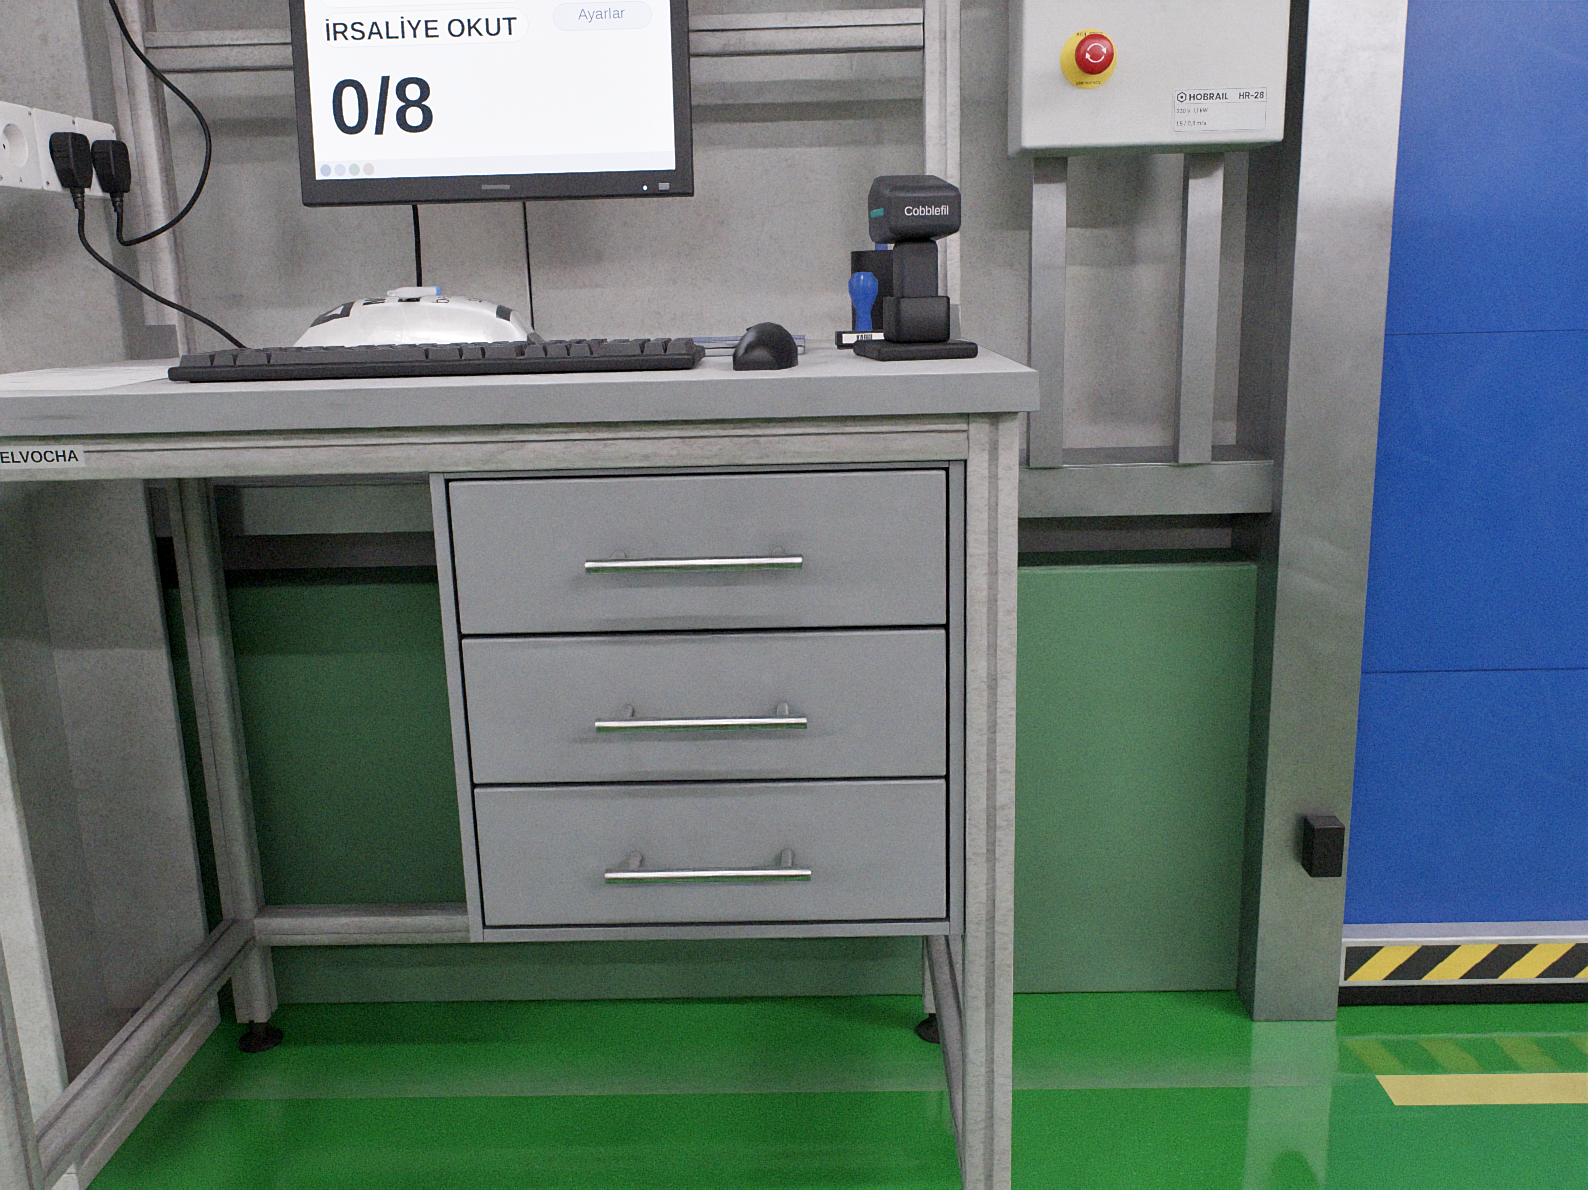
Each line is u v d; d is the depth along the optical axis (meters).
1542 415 1.660
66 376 1.249
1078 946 1.831
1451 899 1.799
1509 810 1.770
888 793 1.119
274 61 1.506
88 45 1.553
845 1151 1.529
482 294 1.768
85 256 1.593
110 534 1.669
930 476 1.059
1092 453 1.739
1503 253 1.624
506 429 1.054
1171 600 1.721
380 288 1.768
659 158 1.393
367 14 1.382
